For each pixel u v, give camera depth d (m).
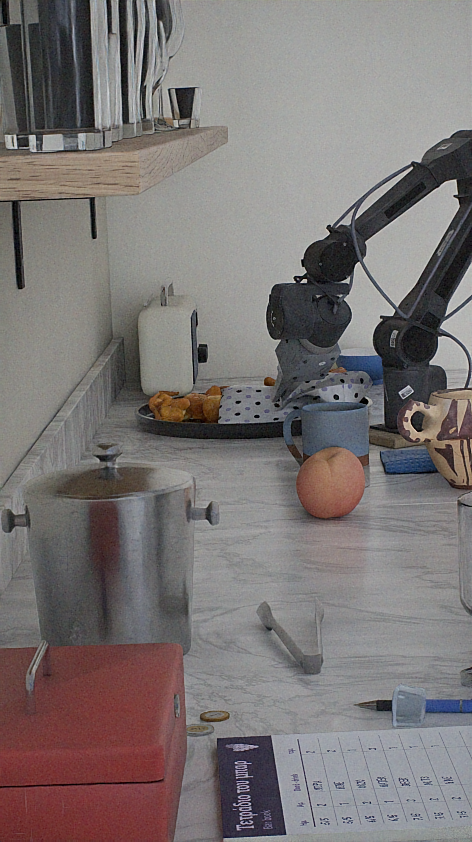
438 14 3.490
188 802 1.384
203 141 2.329
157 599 1.717
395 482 2.526
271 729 1.539
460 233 2.827
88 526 1.691
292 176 3.537
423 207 3.540
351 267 2.760
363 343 3.579
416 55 3.501
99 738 1.259
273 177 3.538
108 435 2.993
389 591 1.961
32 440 2.439
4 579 2.027
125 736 1.261
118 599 1.704
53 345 2.690
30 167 1.291
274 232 3.553
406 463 2.585
